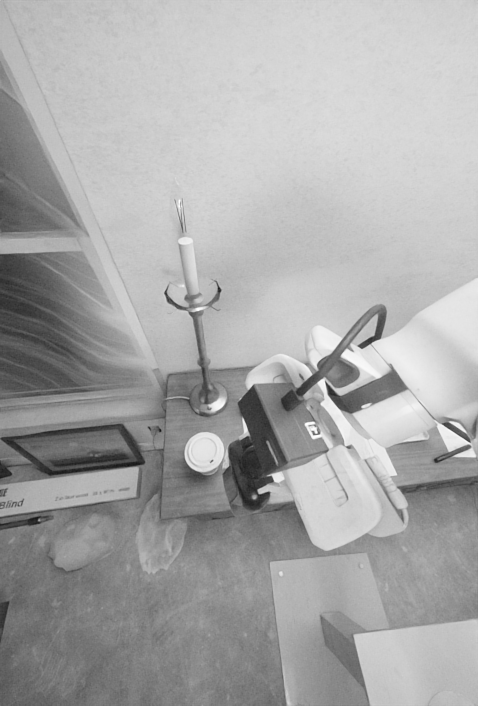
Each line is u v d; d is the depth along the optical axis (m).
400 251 0.594
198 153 0.398
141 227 0.479
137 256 0.526
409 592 1.181
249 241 0.528
